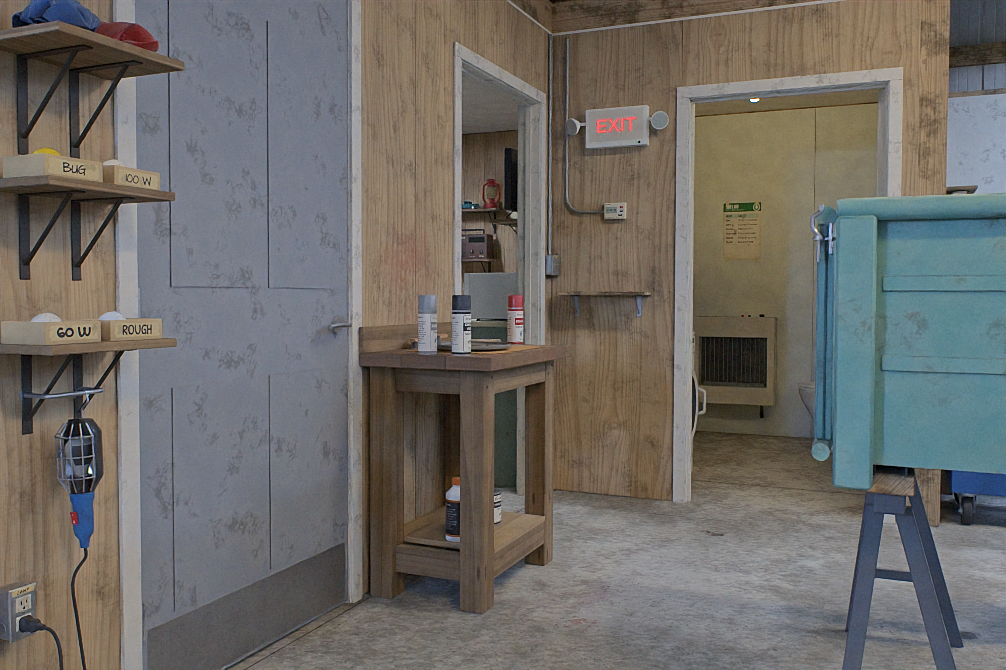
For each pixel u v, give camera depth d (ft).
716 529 13.128
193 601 7.675
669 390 14.872
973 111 19.889
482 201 24.840
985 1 20.140
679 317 14.723
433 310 9.711
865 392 5.344
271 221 8.558
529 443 11.343
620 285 15.157
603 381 15.332
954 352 5.307
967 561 11.564
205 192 7.727
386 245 10.534
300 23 8.942
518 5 14.103
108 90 6.311
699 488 15.915
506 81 13.604
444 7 11.784
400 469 10.186
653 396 14.985
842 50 13.622
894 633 9.090
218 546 7.952
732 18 14.270
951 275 5.291
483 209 24.115
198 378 7.706
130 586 6.988
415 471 11.279
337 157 9.579
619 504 14.682
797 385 21.597
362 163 10.027
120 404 6.874
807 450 19.850
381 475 10.057
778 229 21.663
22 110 6.081
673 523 13.467
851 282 5.356
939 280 5.313
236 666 8.239
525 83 14.306
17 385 6.097
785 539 12.597
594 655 8.522
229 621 8.118
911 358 5.388
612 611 9.711
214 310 7.875
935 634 5.731
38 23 5.915
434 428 11.727
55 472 6.389
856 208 5.381
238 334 8.171
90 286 6.643
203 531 7.774
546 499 11.315
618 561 11.537
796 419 21.631
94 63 6.275
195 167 7.611
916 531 5.804
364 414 10.154
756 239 21.876
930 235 5.340
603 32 15.139
